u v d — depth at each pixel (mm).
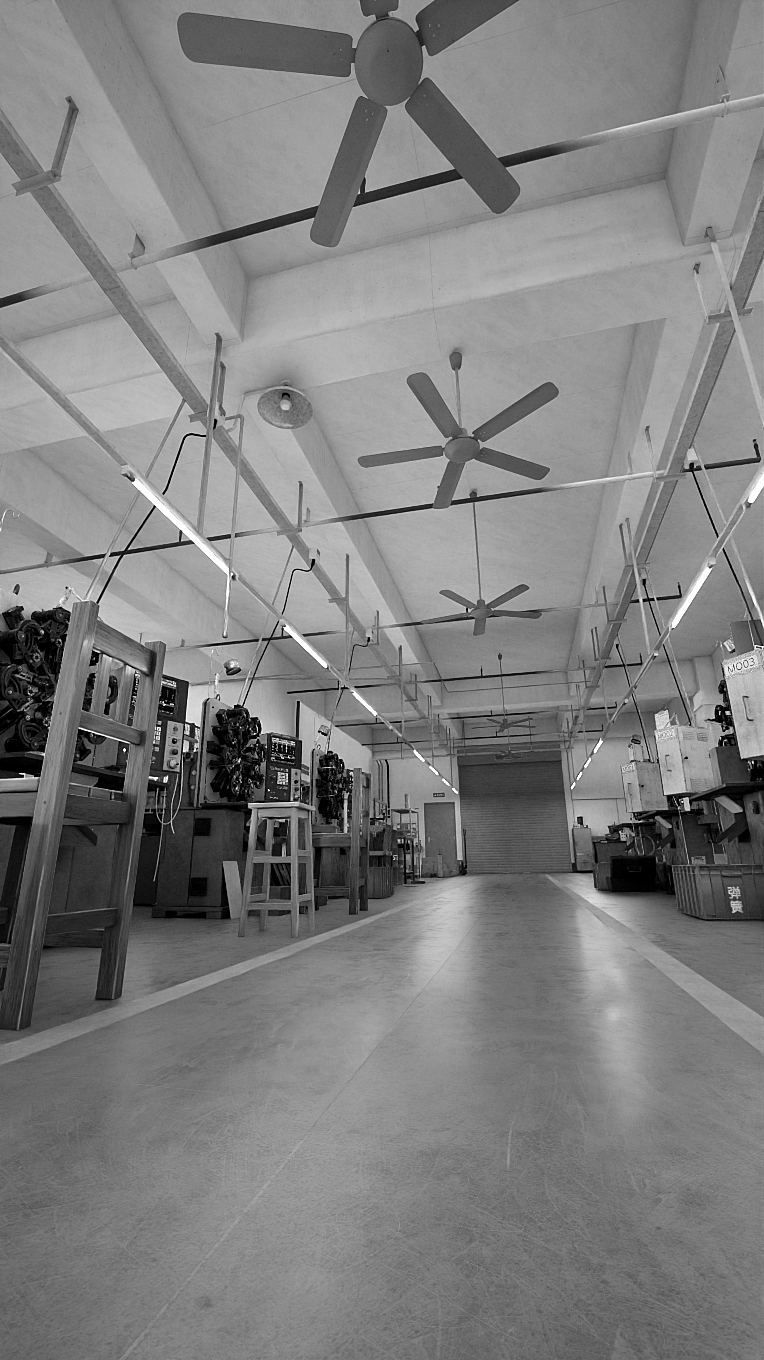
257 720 5038
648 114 3290
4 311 4468
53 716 1544
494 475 6542
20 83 3103
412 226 3920
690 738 5248
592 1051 1149
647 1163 714
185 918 4066
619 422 5656
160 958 2350
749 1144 751
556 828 16831
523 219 3806
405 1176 698
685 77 3096
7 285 4261
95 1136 802
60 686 1567
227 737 4550
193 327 4263
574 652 11415
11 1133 806
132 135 2895
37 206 3735
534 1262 538
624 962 2134
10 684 2728
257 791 5283
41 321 4566
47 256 4061
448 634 11138
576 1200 639
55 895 2636
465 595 9509
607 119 3318
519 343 3999
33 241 3955
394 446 6066
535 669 13236
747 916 3413
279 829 7727
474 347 4030
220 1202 644
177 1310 480
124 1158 741
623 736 17091
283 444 5107
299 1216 617
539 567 8620
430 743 18415
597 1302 483
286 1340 448
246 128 3353
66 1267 531
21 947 1370
